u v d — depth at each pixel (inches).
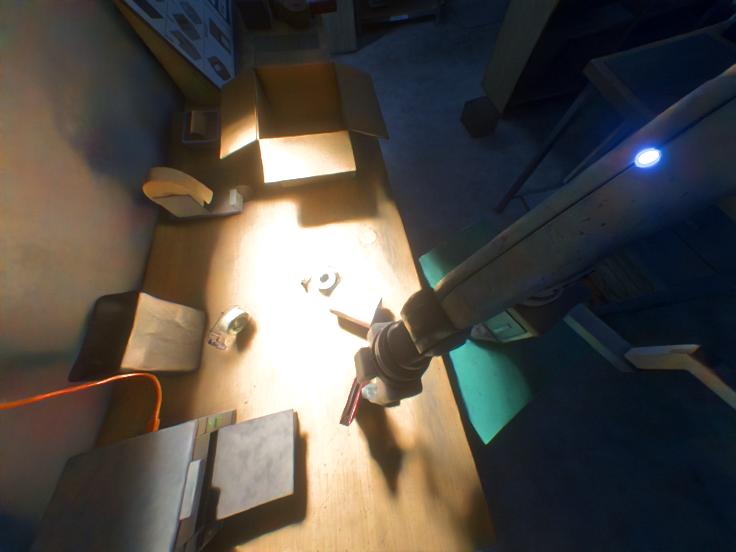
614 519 44.73
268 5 48.09
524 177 58.49
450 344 6.62
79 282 19.65
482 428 22.90
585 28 73.19
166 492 14.20
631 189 4.15
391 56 103.52
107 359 16.57
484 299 5.55
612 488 46.21
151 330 17.12
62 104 21.98
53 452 17.28
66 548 13.66
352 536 16.62
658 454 48.36
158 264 24.73
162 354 17.62
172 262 24.83
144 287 23.74
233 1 46.37
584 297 19.28
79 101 23.26
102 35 27.63
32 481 16.49
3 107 18.78
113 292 21.58
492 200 73.06
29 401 12.58
